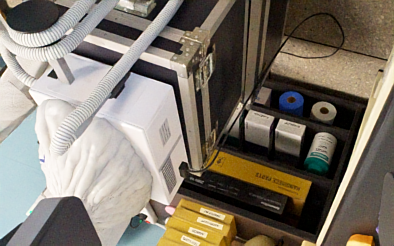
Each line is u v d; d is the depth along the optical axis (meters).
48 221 0.077
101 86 0.689
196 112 0.923
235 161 1.563
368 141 0.663
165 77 0.822
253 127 1.707
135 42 0.756
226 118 1.222
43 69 1.692
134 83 0.822
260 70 1.319
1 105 1.562
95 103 0.673
